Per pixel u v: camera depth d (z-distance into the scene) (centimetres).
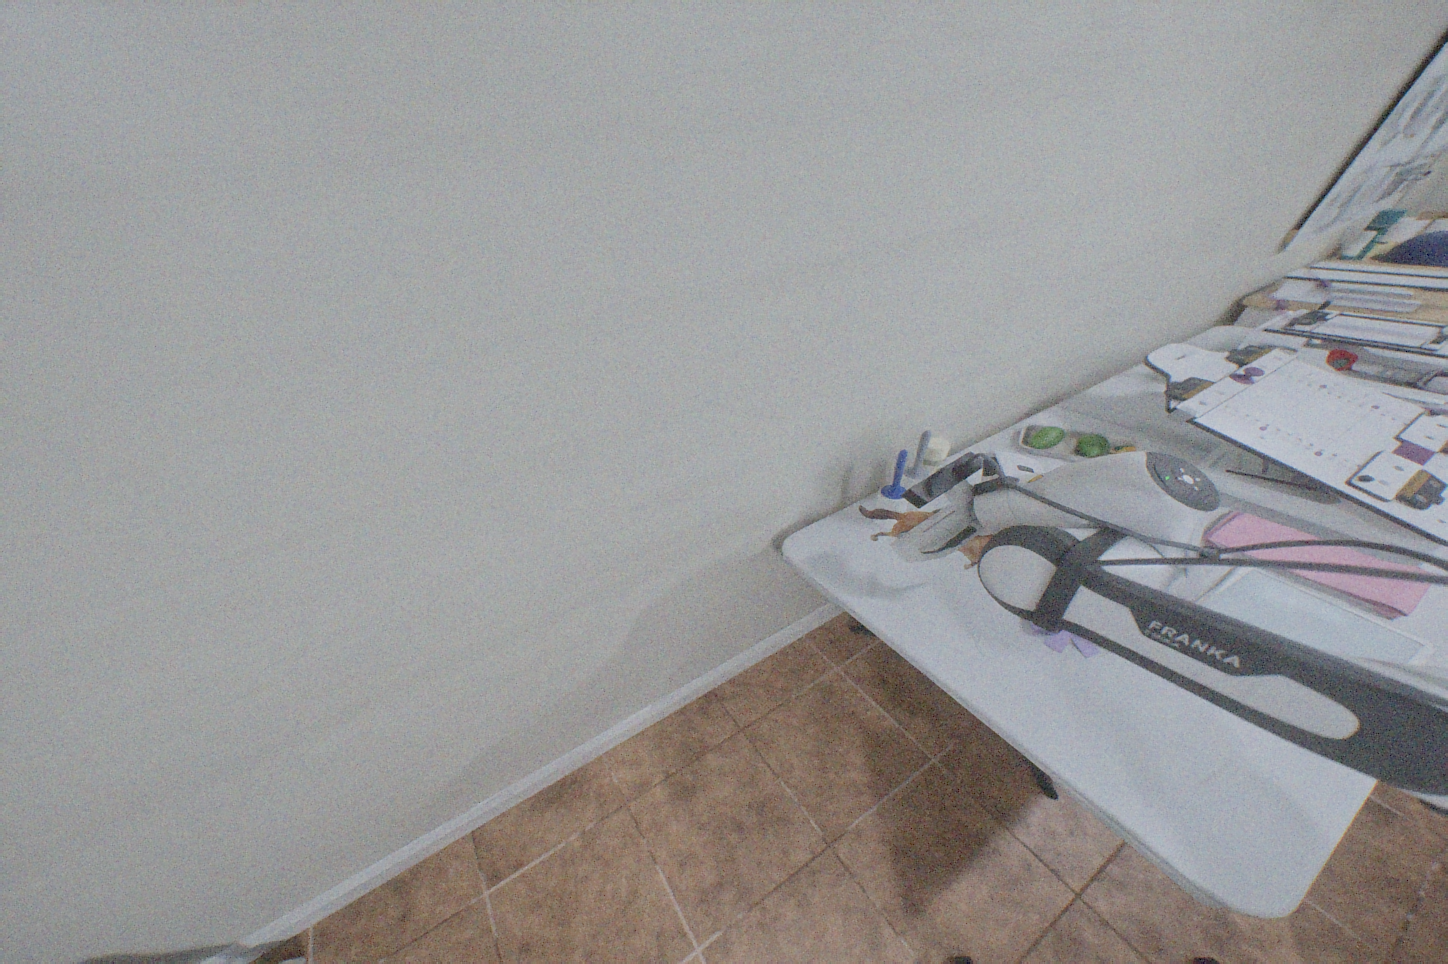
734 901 95.6
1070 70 58.3
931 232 64.0
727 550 90.6
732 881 98.2
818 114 45.8
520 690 84.6
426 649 65.4
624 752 121.6
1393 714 21.9
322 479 43.8
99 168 26.7
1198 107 77.0
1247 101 83.4
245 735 58.7
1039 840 98.7
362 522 48.6
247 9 25.9
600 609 81.2
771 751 118.3
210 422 36.8
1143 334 132.7
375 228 34.4
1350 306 140.6
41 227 27.0
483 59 31.8
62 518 35.9
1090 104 63.9
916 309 73.0
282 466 41.4
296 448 41.0
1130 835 49.6
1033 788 106.4
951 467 56.5
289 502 43.6
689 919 94.0
